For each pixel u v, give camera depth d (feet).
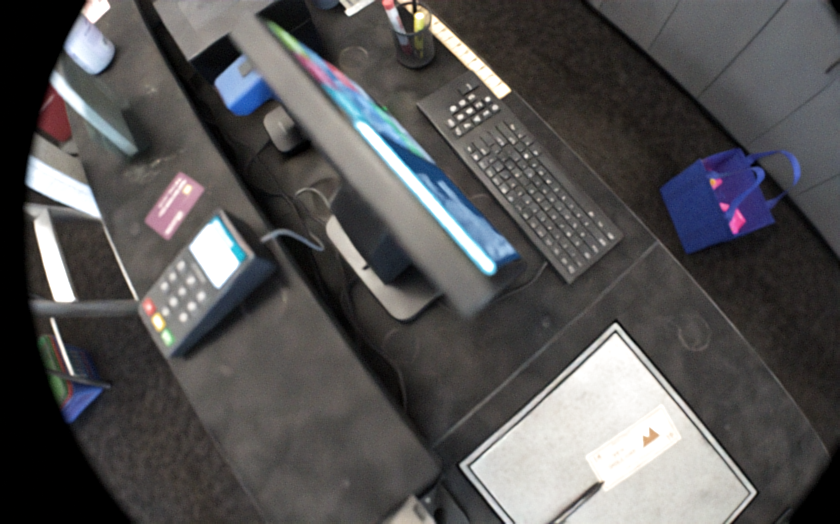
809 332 5.056
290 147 2.296
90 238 5.415
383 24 2.618
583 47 6.294
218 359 1.459
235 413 1.406
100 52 1.757
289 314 1.508
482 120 2.334
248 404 1.416
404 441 1.388
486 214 2.255
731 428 1.935
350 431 1.396
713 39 4.789
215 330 1.488
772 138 4.954
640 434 1.936
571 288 2.142
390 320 2.095
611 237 2.152
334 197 1.528
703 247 4.955
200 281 1.377
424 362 2.038
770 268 5.312
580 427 1.951
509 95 2.465
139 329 5.063
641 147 5.808
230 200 1.634
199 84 2.502
